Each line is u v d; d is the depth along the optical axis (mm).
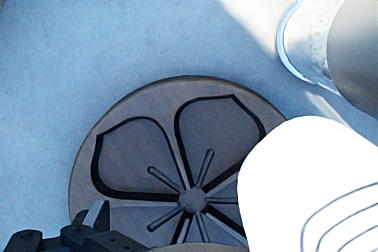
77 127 311
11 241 213
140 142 295
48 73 305
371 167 83
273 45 302
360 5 157
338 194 82
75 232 222
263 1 297
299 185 83
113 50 303
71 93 307
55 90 307
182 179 293
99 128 286
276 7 298
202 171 299
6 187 317
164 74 305
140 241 305
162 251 145
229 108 291
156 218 303
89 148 288
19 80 306
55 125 311
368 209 84
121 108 284
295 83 305
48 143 312
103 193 294
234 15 299
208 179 298
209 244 147
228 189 299
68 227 227
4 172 316
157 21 300
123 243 199
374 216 83
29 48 303
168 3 298
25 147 313
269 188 85
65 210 320
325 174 82
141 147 295
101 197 293
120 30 301
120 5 298
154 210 302
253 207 87
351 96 169
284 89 306
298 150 85
